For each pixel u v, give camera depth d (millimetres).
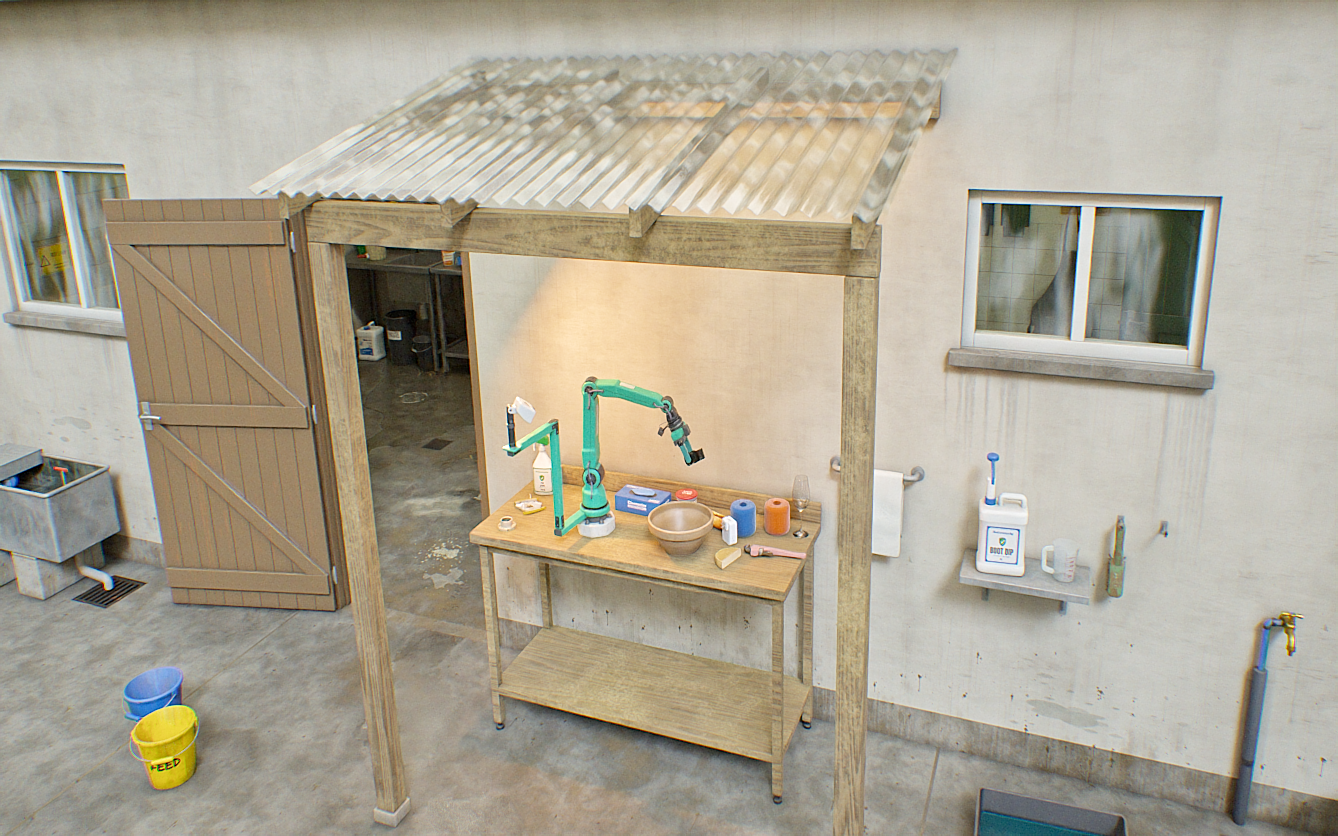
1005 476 4109
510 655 5306
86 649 5481
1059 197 3798
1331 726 3873
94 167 5686
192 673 5244
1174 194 3613
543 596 5080
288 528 5641
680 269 4425
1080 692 4222
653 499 4549
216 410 5480
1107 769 4263
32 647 5515
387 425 8450
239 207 5169
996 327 7118
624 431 4748
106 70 5411
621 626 5048
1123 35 3546
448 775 4468
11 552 5978
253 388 5436
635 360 4628
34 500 5763
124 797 4402
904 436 4229
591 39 4310
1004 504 4024
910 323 4097
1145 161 3621
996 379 4023
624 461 4791
